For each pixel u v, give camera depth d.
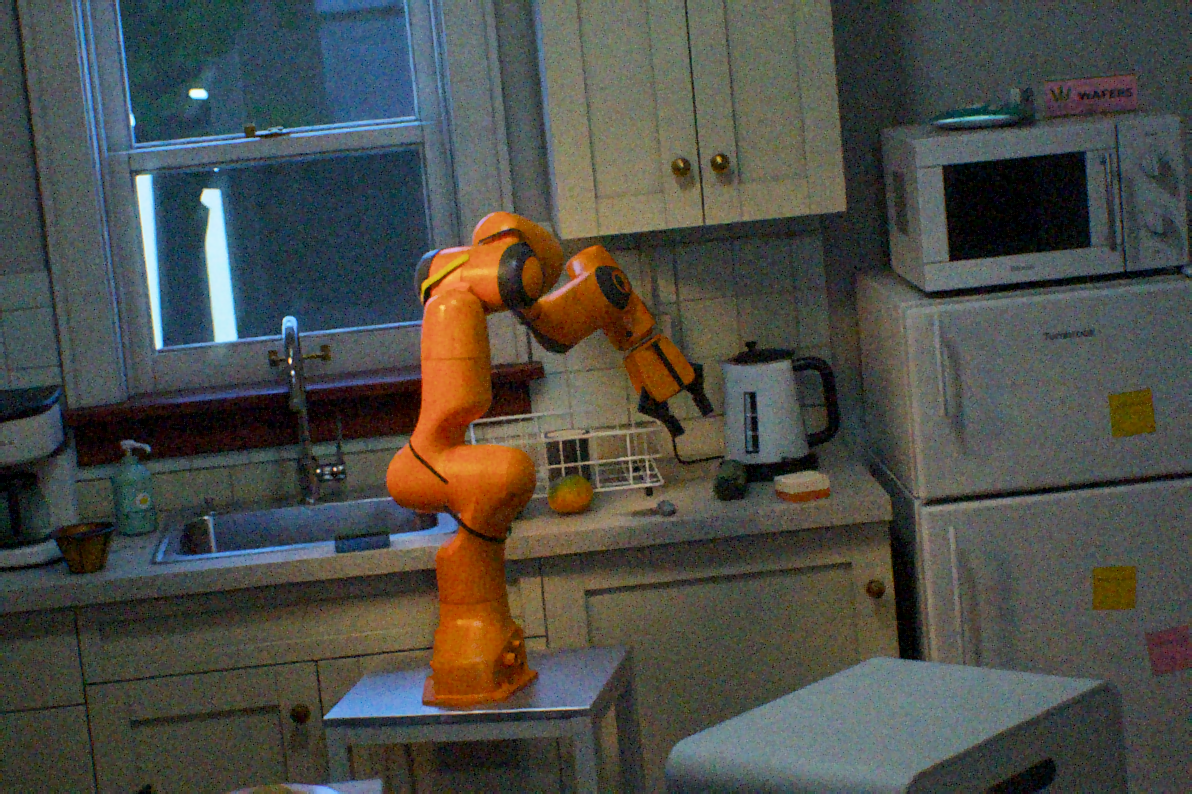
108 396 5.631
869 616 5.228
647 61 5.253
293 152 5.703
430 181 5.730
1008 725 3.830
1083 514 5.143
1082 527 5.147
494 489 4.746
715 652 5.228
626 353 5.696
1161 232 5.094
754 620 5.223
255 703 5.180
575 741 4.673
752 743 3.860
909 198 5.186
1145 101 5.691
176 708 5.172
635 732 5.020
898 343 5.182
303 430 5.591
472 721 4.699
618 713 5.019
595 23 5.236
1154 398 5.118
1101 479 5.137
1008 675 4.069
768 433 5.400
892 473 5.435
